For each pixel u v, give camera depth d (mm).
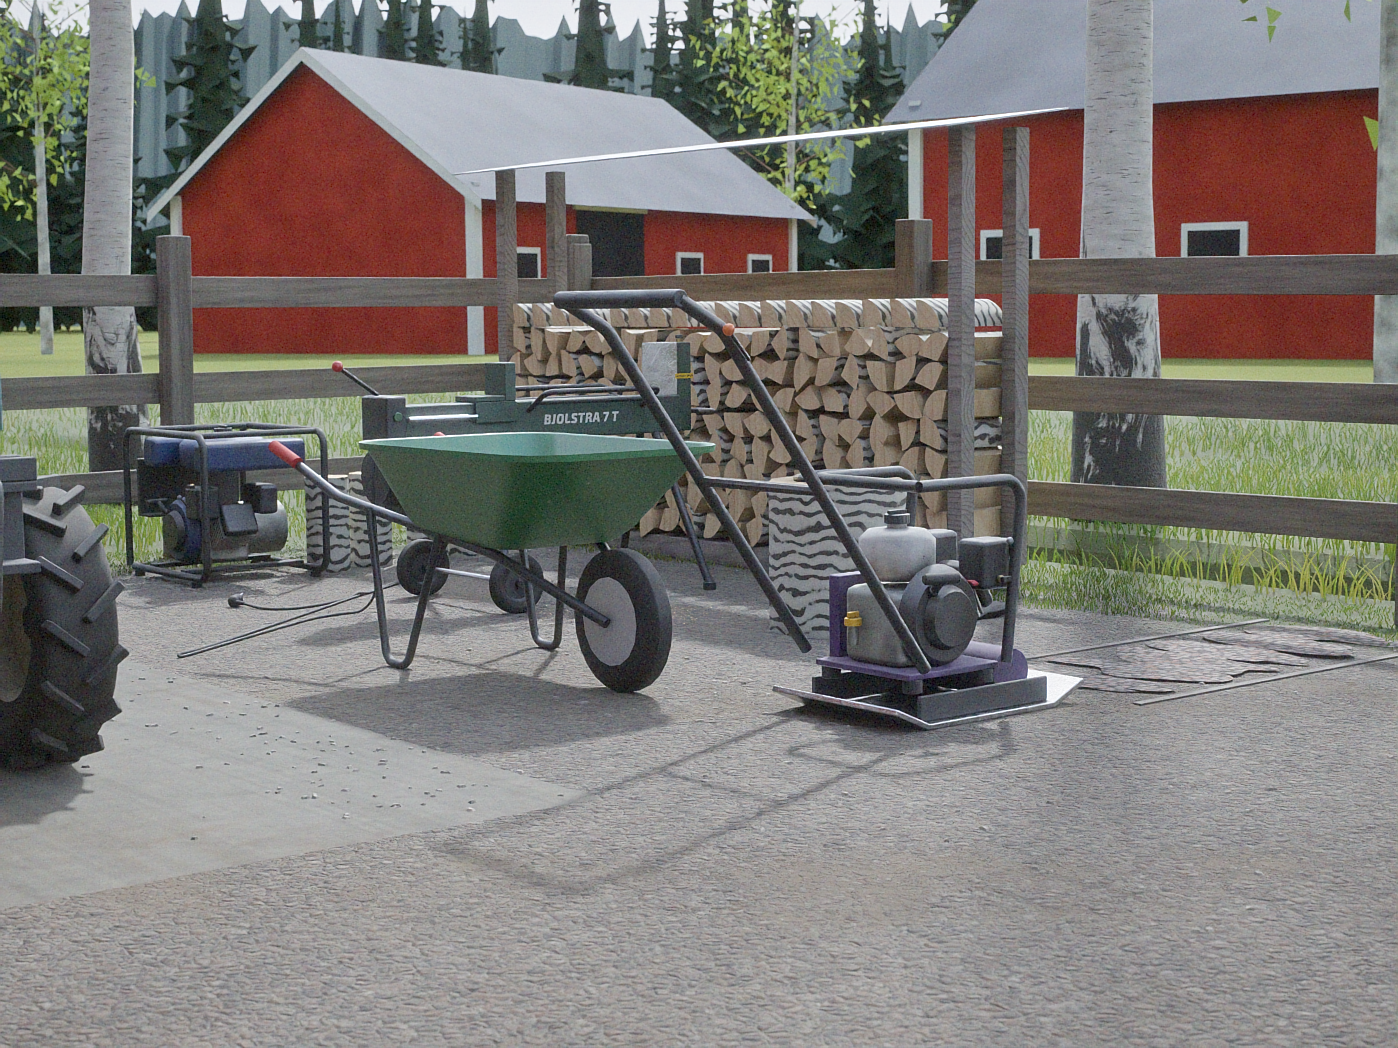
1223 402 6507
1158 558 8179
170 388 7858
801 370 7145
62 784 4148
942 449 6677
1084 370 8879
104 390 7791
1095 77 8746
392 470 5349
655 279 8647
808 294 7937
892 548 4684
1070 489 7008
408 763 4309
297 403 20396
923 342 6714
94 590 4125
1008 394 6762
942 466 6663
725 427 7542
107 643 4136
